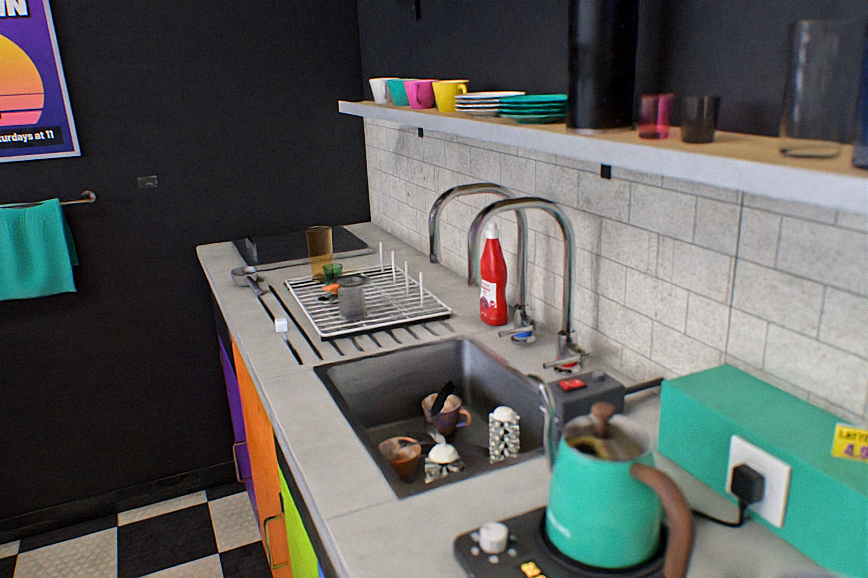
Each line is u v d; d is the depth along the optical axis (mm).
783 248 895
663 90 1055
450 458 1058
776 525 816
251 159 2264
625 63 966
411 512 901
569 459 749
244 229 2320
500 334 1321
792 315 900
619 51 957
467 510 900
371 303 1670
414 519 887
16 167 1998
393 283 1806
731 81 935
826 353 863
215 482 2533
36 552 2237
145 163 2136
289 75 2237
